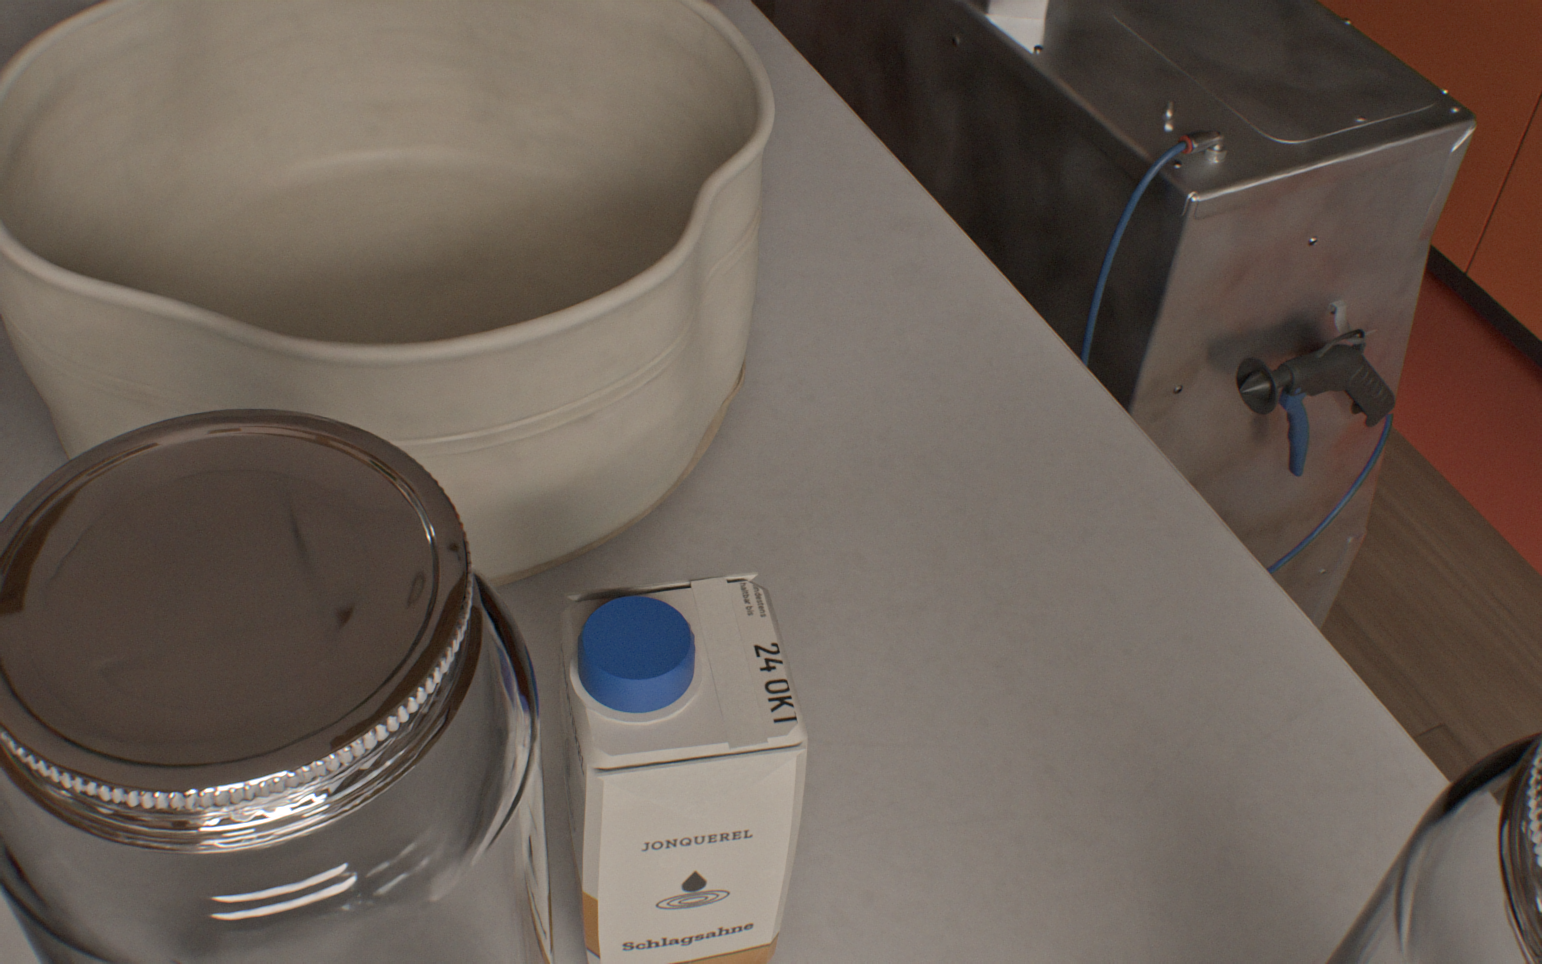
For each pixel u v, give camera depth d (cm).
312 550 28.7
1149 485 61.1
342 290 64.5
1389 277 103.1
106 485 29.4
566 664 39.7
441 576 28.3
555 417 50.0
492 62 67.0
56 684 26.2
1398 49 207.4
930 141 108.7
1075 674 54.5
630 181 68.3
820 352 65.1
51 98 56.7
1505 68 192.2
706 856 40.6
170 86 61.7
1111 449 62.3
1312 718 53.8
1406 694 171.0
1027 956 46.9
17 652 26.6
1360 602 179.9
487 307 64.3
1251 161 89.9
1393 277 103.3
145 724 25.8
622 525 56.2
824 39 116.9
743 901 42.5
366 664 27.0
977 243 107.5
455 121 69.8
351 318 63.3
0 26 79.1
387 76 68.4
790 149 75.1
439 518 29.2
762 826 40.2
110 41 58.2
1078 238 97.5
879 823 49.8
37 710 25.8
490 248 66.9
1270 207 91.2
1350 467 118.6
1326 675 55.1
